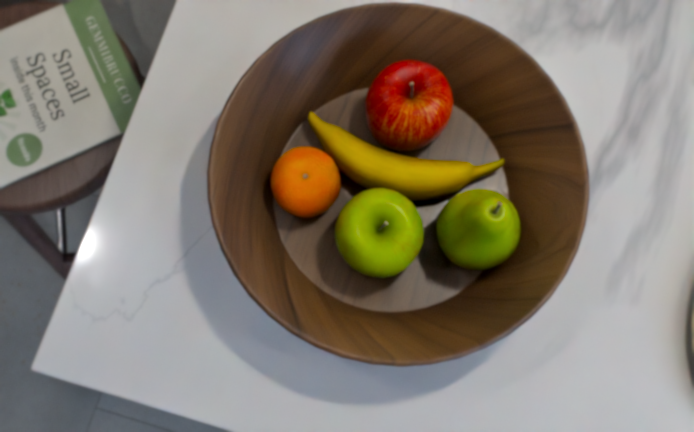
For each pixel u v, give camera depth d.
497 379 0.539
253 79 0.528
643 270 0.560
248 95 0.530
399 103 0.520
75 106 0.872
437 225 0.522
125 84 0.879
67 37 0.896
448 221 0.502
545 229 0.520
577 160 0.509
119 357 0.545
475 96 0.570
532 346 0.545
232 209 0.516
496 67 0.546
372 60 0.571
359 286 0.548
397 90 0.524
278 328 0.550
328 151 0.553
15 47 0.893
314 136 0.579
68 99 0.875
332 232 0.559
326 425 0.532
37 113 0.870
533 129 0.542
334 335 0.489
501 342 0.546
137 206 0.575
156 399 0.537
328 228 0.560
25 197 0.849
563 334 0.548
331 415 0.533
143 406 1.415
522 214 0.547
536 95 0.532
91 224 0.572
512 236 0.489
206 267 0.562
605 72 0.603
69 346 0.547
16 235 1.504
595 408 0.534
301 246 0.556
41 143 0.860
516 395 0.536
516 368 0.541
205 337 0.548
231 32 0.614
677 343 0.546
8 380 1.429
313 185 0.522
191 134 0.591
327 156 0.535
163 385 0.540
